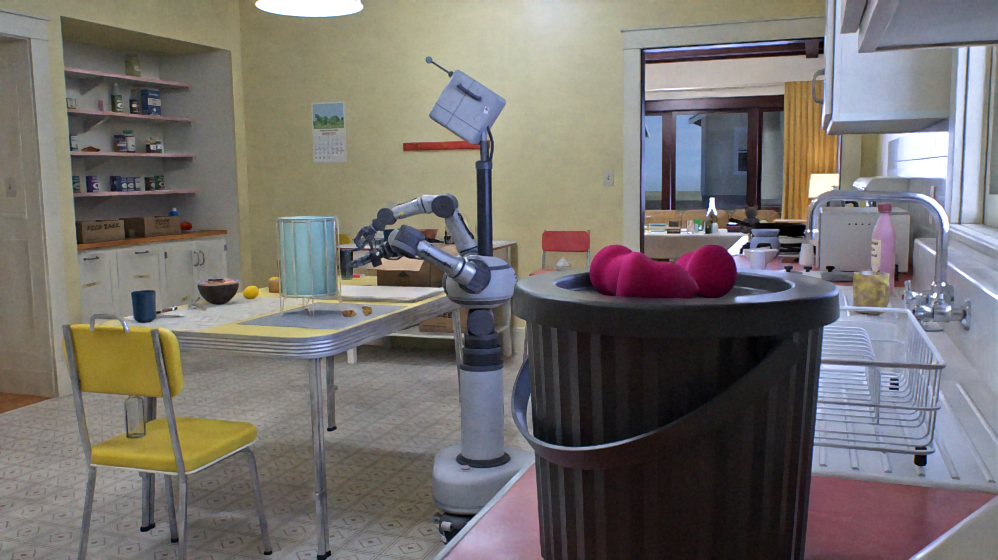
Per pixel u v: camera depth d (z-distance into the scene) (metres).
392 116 6.149
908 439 1.085
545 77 5.732
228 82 6.448
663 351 0.593
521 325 5.997
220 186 6.582
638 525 0.621
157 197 6.674
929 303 1.652
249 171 6.618
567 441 0.648
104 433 4.264
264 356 2.671
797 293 0.624
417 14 5.993
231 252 6.618
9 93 4.838
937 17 0.785
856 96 2.333
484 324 2.876
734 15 5.279
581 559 0.654
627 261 0.638
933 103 2.271
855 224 2.814
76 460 3.858
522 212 5.897
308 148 6.416
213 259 6.500
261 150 6.559
